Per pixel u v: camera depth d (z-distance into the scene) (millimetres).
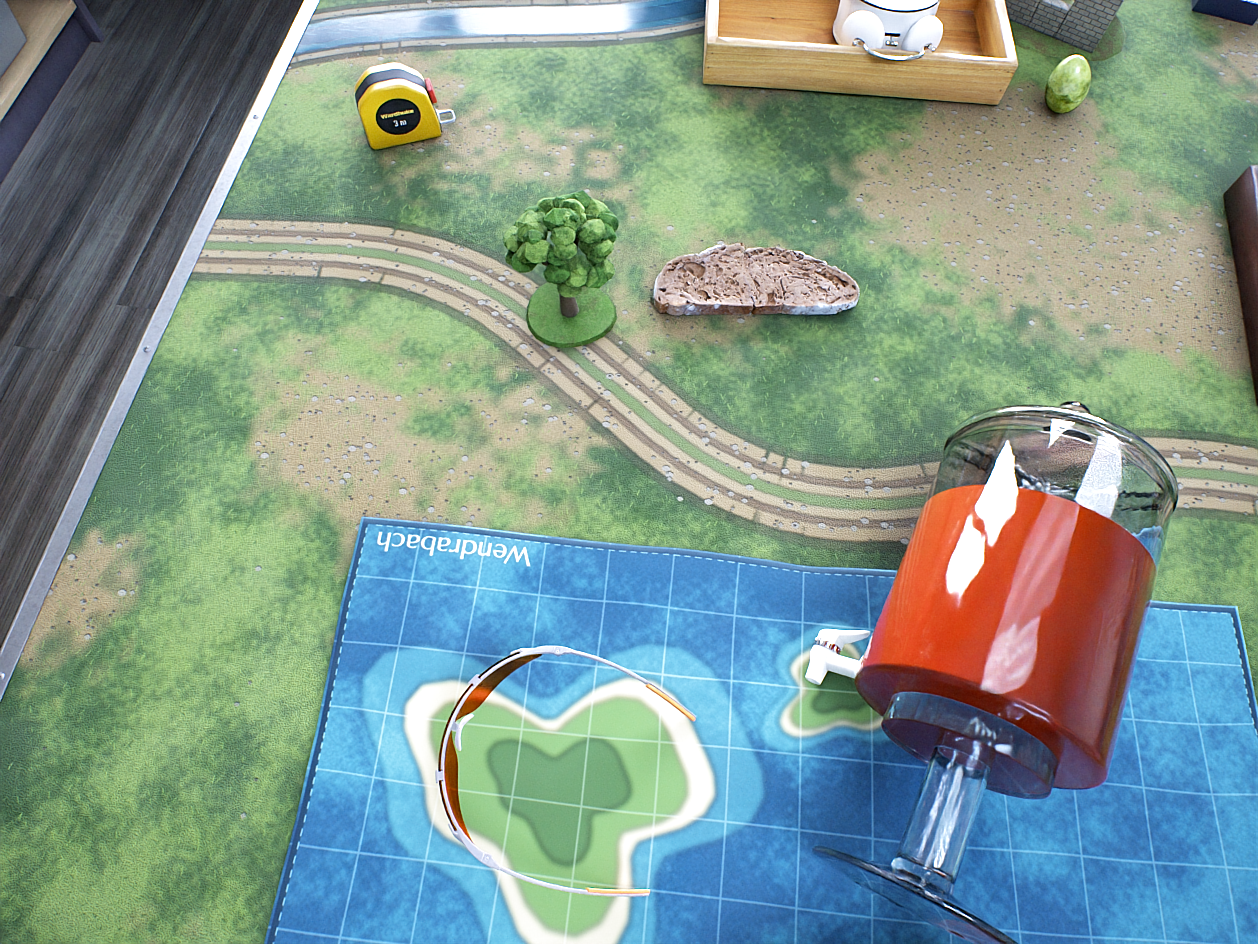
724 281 704
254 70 2110
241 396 664
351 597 588
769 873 517
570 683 567
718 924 504
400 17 867
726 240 741
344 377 673
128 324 1763
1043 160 791
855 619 589
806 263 714
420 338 690
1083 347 697
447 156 780
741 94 823
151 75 2100
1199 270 736
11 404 1673
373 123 752
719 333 697
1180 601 601
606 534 617
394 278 717
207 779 538
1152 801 538
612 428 656
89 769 539
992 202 767
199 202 1914
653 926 503
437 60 838
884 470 644
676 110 812
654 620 586
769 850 523
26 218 1888
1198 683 572
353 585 592
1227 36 880
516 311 704
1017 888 515
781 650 579
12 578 1513
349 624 580
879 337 698
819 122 808
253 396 664
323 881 510
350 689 561
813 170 780
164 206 1908
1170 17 891
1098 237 751
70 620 582
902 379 680
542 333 690
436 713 557
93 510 619
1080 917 508
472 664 571
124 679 565
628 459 644
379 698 560
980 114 817
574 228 592
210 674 568
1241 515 632
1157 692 569
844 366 685
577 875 515
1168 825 531
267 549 608
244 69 2112
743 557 607
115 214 1896
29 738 546
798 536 619
